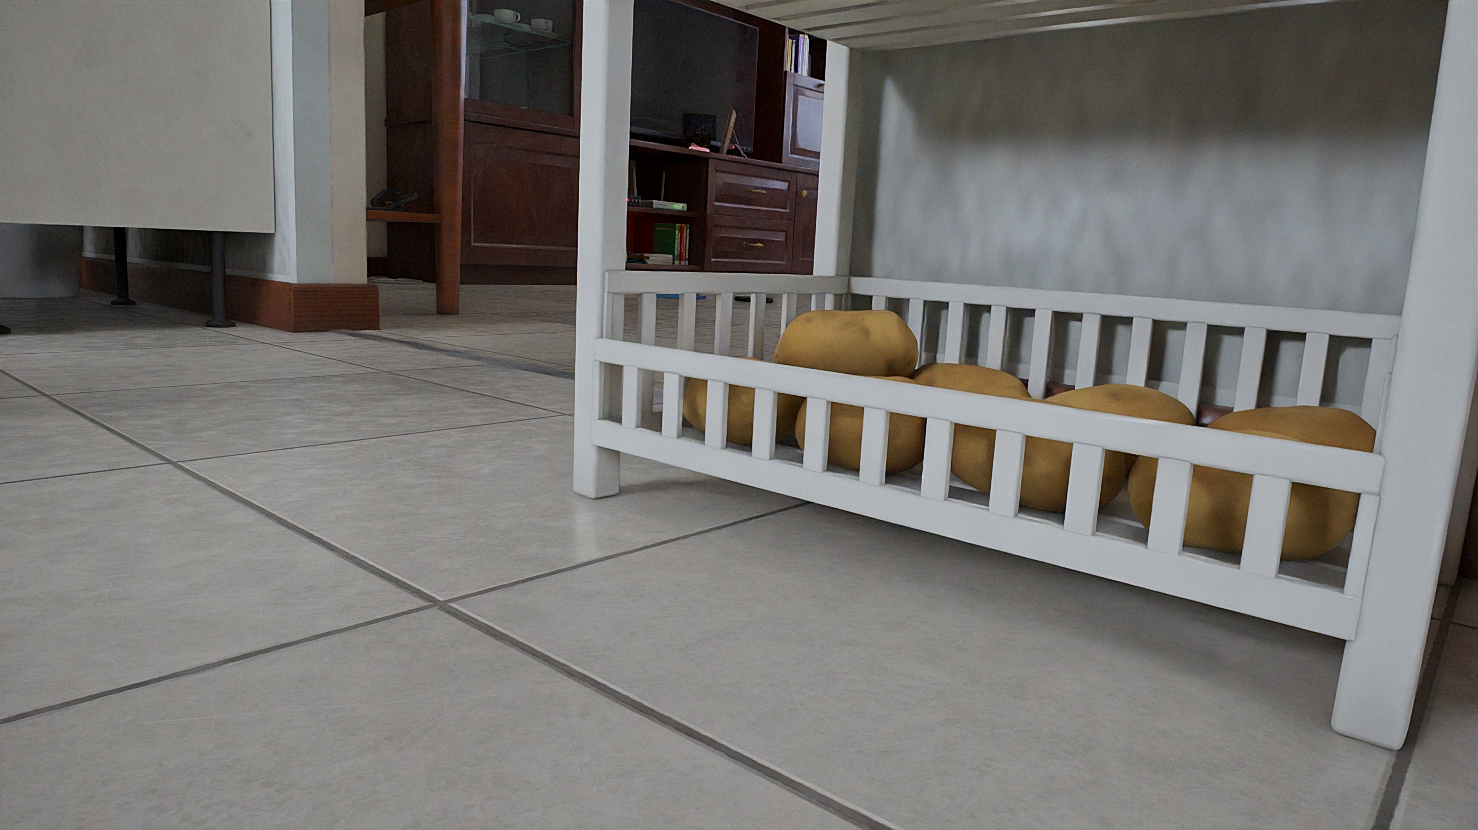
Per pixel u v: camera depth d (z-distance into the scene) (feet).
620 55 1.761
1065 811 0.882
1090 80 2.043
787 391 1.525
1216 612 1.427
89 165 4.144
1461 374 0.942
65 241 6.108
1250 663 1.242
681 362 1.677
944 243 2.318
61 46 3.992
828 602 1.395
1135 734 1.036
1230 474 1.239
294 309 4.678
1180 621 1.383
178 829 0.783
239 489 1.828
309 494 1.820
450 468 2.086
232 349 3.934
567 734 0.979
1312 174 1.783
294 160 4.608
